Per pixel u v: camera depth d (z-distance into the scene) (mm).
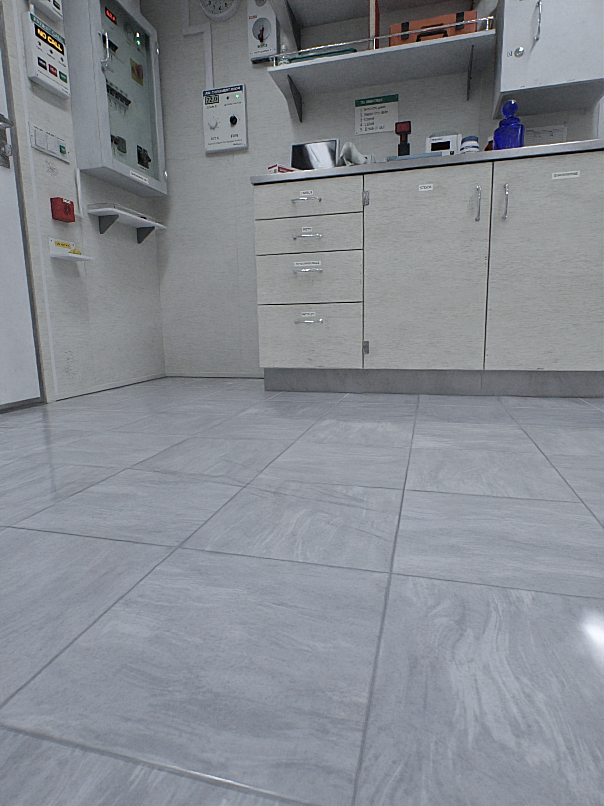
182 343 2743
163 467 1041
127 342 2449
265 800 313
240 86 2376
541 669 425
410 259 1844
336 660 441
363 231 1892
